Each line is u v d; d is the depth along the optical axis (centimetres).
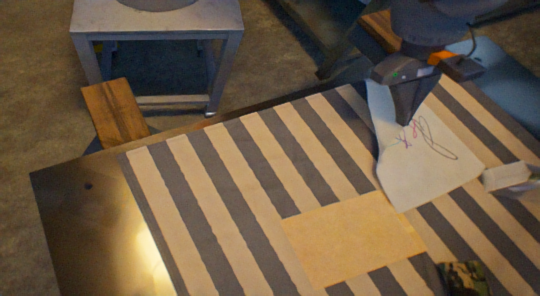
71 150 134.7
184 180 69.3
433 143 76.7
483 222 68.0
